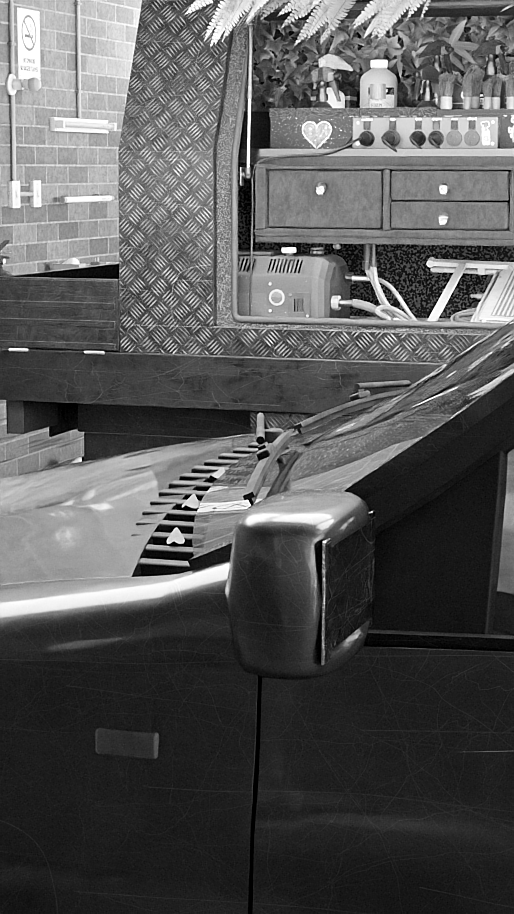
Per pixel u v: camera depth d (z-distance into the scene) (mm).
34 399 5564
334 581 1644
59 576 2054
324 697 1846
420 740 1818
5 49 8423
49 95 8875
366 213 5264
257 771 1879
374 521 1760
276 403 5340
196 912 1890
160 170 5355
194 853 1887
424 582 1852
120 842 1910
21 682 1945
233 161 5297
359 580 1720
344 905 1841
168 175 5350
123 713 1911
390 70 5763
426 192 5205
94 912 1925
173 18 5451
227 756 1877
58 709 1933
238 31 5410
